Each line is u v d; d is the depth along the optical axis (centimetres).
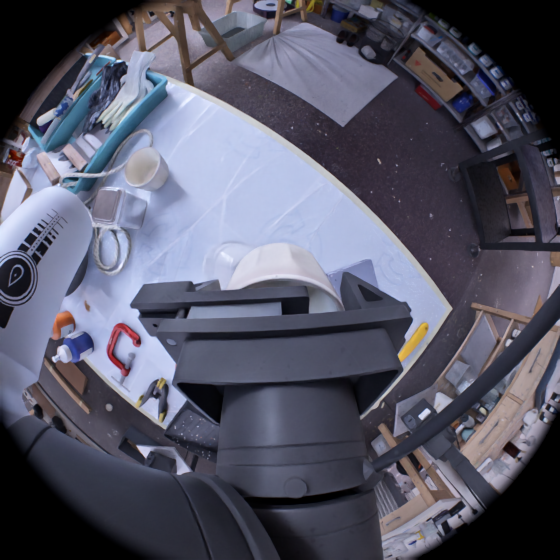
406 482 155.2
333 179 40.0
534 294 135.5
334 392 6.1
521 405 47.5
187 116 36.5
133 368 42.9
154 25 77.9
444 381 116.0
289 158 39.3
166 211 39.2
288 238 41.3
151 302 8.5
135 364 42.8
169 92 35.0
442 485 73.4
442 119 106.6
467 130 96.2
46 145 27.8
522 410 44.7
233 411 5.9
